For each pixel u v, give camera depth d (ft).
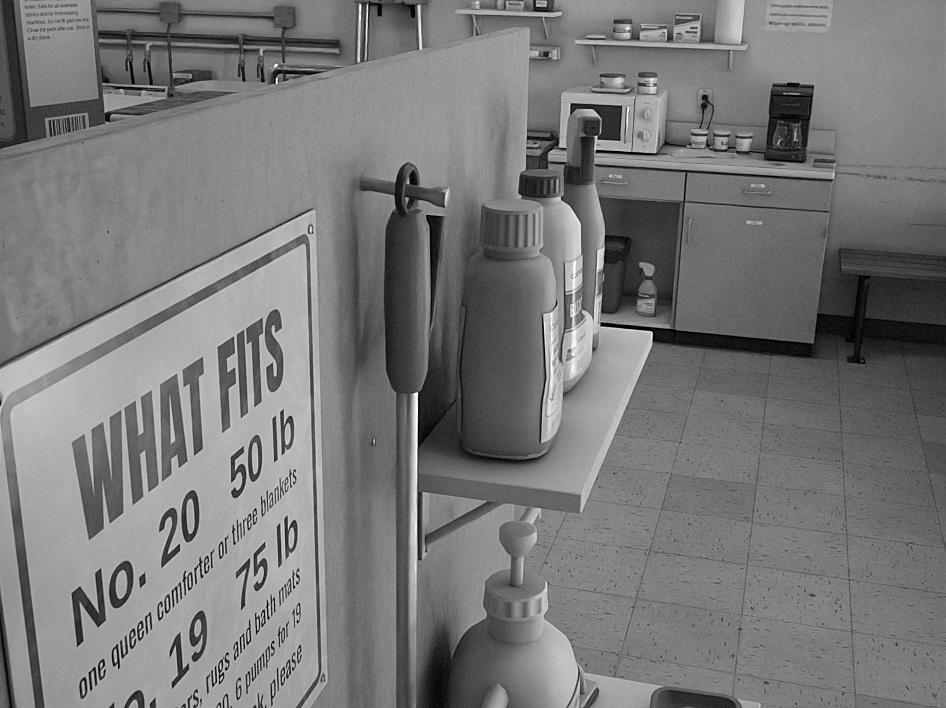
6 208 1.530
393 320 2.822
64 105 2.830
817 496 13.600
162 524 2.001
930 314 18.938
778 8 18.112
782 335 18.065
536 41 19.257
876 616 11.150
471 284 3.216
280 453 2.459
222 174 2.100
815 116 18.464
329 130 2.559
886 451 14.874
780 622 11.019
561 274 3.682
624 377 4.044
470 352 3.265
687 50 18.668
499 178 4.090
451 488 3.270
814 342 19.011
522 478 3.256
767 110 18.628
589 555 12.173
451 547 3.980
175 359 1.985
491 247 3.175
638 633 10.797
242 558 2.330
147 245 1.878
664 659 10.407
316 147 2.499
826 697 9.918
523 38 4.218
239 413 2.248
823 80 18.267
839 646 10.654
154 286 1.912
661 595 11.442
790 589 11.595
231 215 2.150
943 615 11.189
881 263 17.969
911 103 18.032
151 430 1.932
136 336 1.856
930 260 18.204
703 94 18.789
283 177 2.353
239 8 20.444
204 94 4.427
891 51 17.879
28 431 1.609
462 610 4.230
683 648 10.577
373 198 2.874
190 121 1.969
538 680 3.751
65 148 1.641
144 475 1.925
